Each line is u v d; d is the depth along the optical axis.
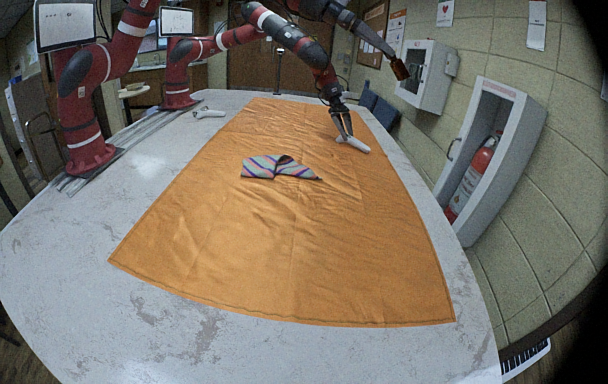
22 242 0.266
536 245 0.263
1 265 0.185
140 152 0.670
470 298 0.255
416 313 0.260
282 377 0.196
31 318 0.149
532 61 0.250
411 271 0.337
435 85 0.868
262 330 0.257
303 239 0.413
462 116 0.756
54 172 1.820
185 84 1.013
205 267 0.342
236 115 1.019
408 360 0.193
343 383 0.182
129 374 0.160
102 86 1.501
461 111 0.761
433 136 1.037
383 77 1.883
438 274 0.321
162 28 0.760
